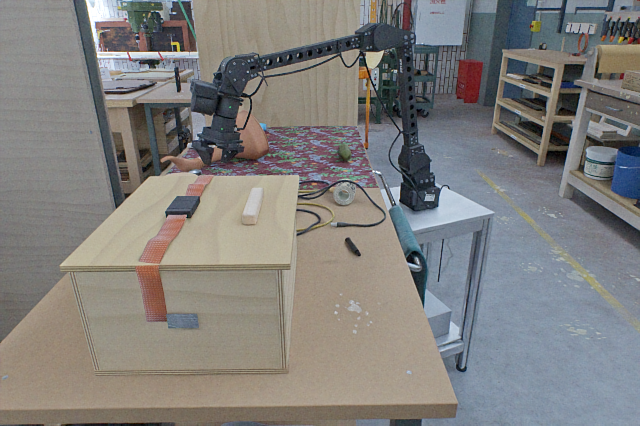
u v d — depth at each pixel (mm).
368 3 6753
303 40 1674
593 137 3318
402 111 1345
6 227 1152
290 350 608
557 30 4343
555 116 3819
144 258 514
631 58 2823
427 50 5303
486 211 1429
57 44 978
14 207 1130
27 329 651
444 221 1363
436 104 6496
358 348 612
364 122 5456
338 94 1755
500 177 3632
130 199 679
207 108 1077
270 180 754
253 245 544
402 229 1085
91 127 1051
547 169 3811
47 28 965
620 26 3490
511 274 2293
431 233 1346
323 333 640
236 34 1663
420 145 1373
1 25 961
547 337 1849
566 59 3633
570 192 3208
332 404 525
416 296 723
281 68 1713
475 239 1468
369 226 957
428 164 1395
